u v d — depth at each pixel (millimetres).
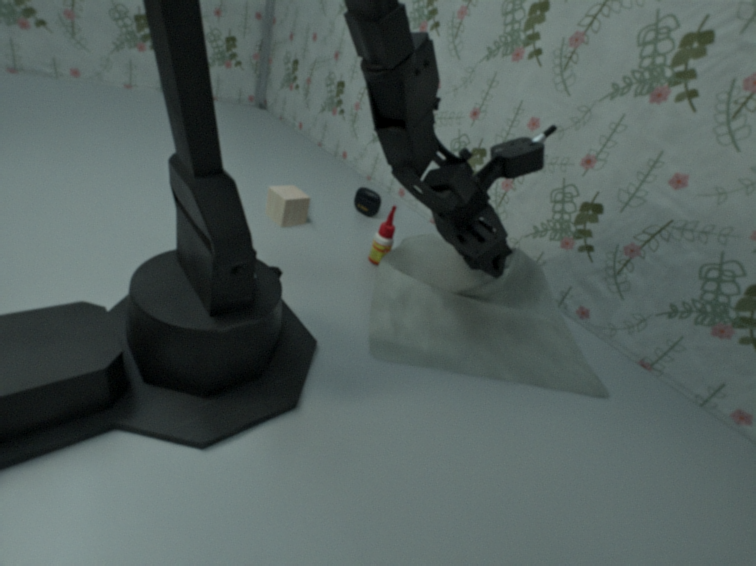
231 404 326
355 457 328
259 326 320
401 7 272
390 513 297
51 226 469
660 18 494
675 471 419
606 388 510
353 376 403
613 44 536
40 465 259
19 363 257
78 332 290
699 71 476
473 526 307
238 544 253
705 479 422
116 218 520
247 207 653
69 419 277
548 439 406
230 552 248
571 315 647
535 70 619
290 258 558
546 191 641
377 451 338
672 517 368
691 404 534
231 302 306
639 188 544
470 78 705
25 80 863
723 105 466
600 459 403
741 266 480
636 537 339
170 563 235
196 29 210
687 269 520
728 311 497
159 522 251
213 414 314
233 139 925
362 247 649
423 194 403
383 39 278
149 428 290
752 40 439
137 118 861
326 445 330
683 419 501
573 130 594
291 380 365
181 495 268
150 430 289
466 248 416
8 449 253
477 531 304
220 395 330
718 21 456
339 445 333
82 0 886
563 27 578
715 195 486
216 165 260
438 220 482
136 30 975
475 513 316
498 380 463
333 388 383
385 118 366
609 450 418
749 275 476
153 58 1030
